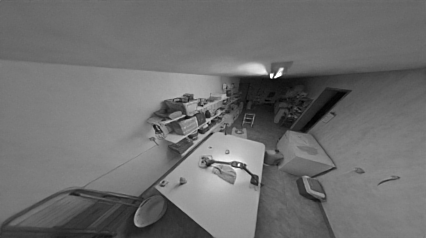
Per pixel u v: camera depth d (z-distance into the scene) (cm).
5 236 66.4
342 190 125.3
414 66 81.0
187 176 132.2
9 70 51.5
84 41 27.0
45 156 69.6
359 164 118.0
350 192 116.3
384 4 14.1
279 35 23.8
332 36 24.5
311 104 285.1
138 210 127.5
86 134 83.5
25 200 68.5
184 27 20.1
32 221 74.1
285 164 183.9
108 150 100.8
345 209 115.0
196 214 94.7
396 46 32.0
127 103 101.6
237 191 114.2
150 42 27.9
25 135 60.9
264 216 136.4
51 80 62.3
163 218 134.8
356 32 22.5
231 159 160.3
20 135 59.6
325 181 152.7
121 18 17.1
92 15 16.3
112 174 111.7
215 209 98.3
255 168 143.8
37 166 68.2
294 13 16.0
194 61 56.1
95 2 13.6
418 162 79.6
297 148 175.2
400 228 76.6
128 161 121.8
